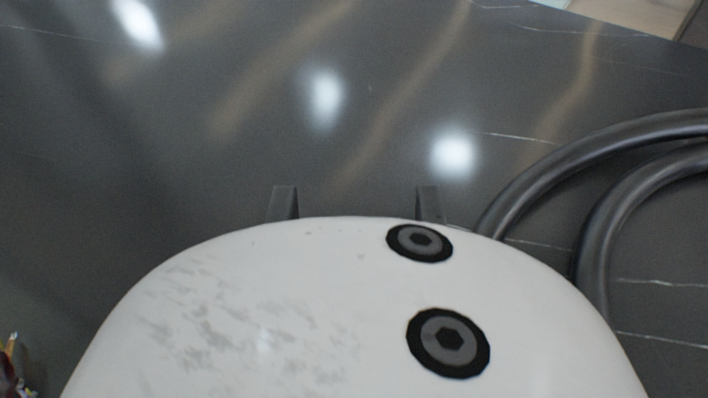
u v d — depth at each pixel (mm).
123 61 343
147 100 320
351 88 318
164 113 313
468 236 64
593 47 328
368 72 325
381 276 54
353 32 349
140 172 287
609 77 312
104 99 323
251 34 353
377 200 268
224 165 287
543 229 253
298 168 283
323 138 295
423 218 86
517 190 249
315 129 299
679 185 264
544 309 55
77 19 372
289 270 55
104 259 256
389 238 59
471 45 335
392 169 280
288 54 339
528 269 62
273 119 306
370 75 324
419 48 336
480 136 290
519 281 58
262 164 286
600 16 541
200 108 314
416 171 278
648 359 215
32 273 254
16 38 363
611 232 235
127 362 52
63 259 257
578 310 59
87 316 239
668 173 253
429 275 55
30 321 239
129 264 254
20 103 324
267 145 294
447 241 61
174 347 50
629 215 256
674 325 223
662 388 209
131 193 279
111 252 258
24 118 316
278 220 87
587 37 334
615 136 261
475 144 287
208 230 263
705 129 258
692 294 231
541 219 257
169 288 60
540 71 318
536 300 56
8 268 256
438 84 316
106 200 277
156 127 307
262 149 293
